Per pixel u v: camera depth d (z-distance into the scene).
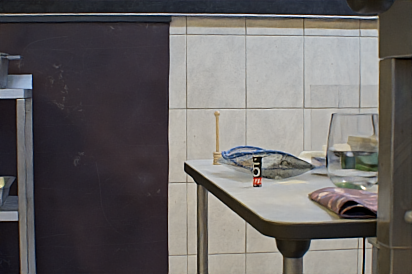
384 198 0.902
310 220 0.997
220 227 2.925
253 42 2.905
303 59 2.936
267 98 2.923
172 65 2.869
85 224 2.845
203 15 2.854
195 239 2.915
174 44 2.866
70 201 2.835
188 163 1.766
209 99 2.894
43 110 2.807
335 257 2.993
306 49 2.934
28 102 2.647
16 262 2.820
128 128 2.849
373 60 2.971
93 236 2.853
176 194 2.896
